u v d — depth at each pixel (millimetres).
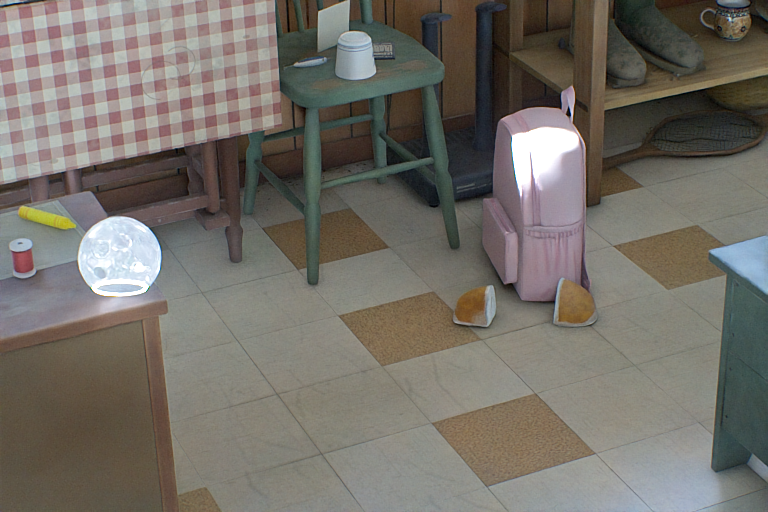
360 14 4071
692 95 4567
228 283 3707
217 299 3646
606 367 3362
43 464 2071
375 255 3805
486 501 2982
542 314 3553
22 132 3331
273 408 3262
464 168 4035
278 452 3131
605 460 3082
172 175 4042
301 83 3556
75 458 2087
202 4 3377
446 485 3027
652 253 3779
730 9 4156
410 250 3822
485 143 4113
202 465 3101
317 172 3594
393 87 3568
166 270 3767
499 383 3320
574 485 3017
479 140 4113
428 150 4060
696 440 3131
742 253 2832
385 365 3391
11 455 2046
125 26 3327
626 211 3966
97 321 2011
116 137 3423
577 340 3457
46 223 2212
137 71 3379
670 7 4459
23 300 2046
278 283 3701
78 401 2053
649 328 3491
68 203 2278
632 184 4092
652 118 4439
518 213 3532
